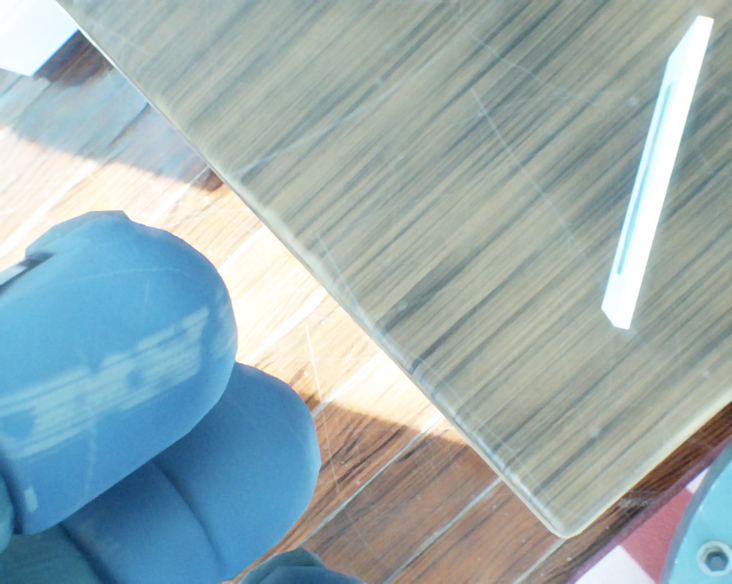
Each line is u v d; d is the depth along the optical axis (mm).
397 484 1063
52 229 81
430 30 267
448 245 269
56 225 82
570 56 264
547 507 269
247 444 88
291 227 273
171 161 1076
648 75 262
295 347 1069
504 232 267
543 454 268
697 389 264
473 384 269
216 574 89
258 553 92
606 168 264
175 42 274
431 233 269
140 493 85
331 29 270
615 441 266
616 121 263
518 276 267
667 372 264
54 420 70
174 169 1076
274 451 89
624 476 266
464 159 268
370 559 1068
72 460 71
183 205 1076
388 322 271
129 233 77
